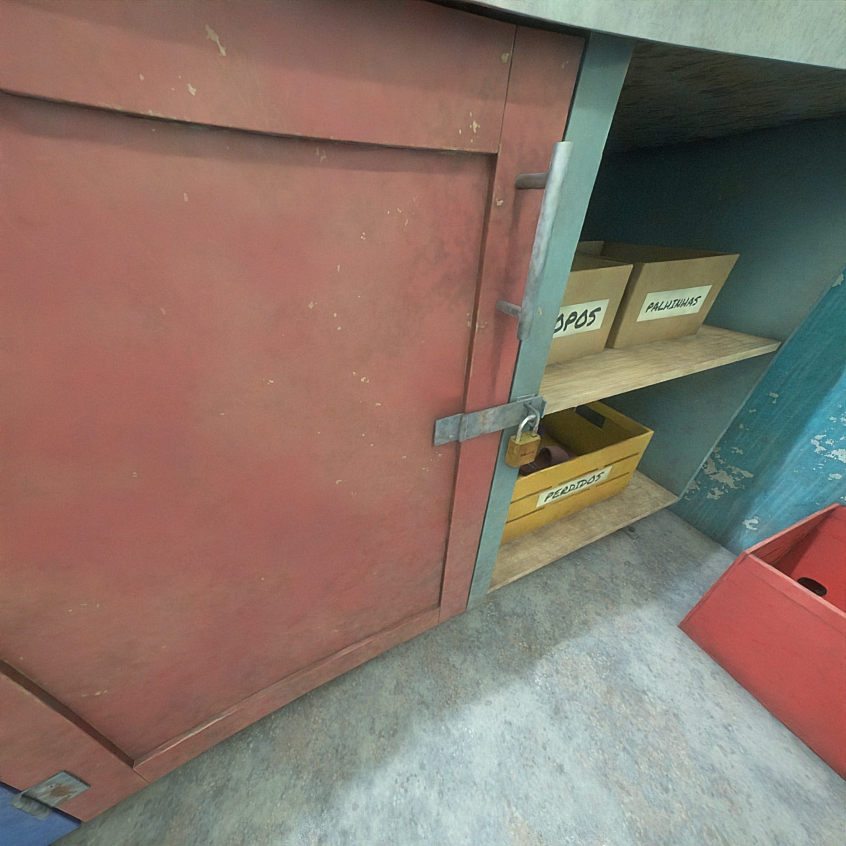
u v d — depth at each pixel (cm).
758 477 83.4
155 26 16.8
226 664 43.6
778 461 79.8
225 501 31.6
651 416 94.6
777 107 50.8
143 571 31.7
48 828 42.7
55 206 18.6
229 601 38.3
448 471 43.5
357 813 52.8
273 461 31.7
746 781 57.9
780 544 70.4
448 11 20.9
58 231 19.1
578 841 51.7
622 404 101.4
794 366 74.4
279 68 18.9
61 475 24.9
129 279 21.1
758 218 69.5
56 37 16.0
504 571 73.4
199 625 38.2
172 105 18.0
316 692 64.1
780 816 55.3
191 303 22.9
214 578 35.7
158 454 26.9
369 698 63.5
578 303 54.9
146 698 40.3
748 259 71.6
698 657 71.2
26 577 27.6
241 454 30.0
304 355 28.0
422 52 21.2
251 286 23.9
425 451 39.8
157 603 34.2
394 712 61.9
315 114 20.4
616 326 64.2
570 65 25.2
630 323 64.0
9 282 19.3
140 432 25.6
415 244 27.3
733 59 31.8
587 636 73.2
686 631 74.2
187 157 19.6
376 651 58.2
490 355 35.6
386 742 58.8
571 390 51.5
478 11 22.2
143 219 20.0
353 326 28.5
